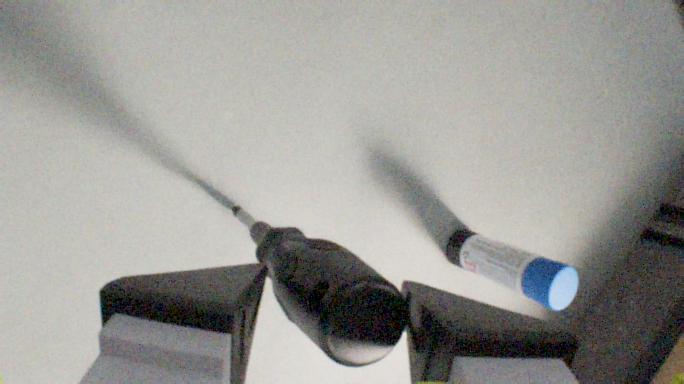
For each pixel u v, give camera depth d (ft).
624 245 1.389
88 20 0.681
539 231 1.188
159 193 0.781
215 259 0.840
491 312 0.348
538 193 1.166
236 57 0.804
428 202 1.021
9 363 0.685
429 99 0.985
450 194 1.043
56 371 0.727
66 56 0.674
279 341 0.918
